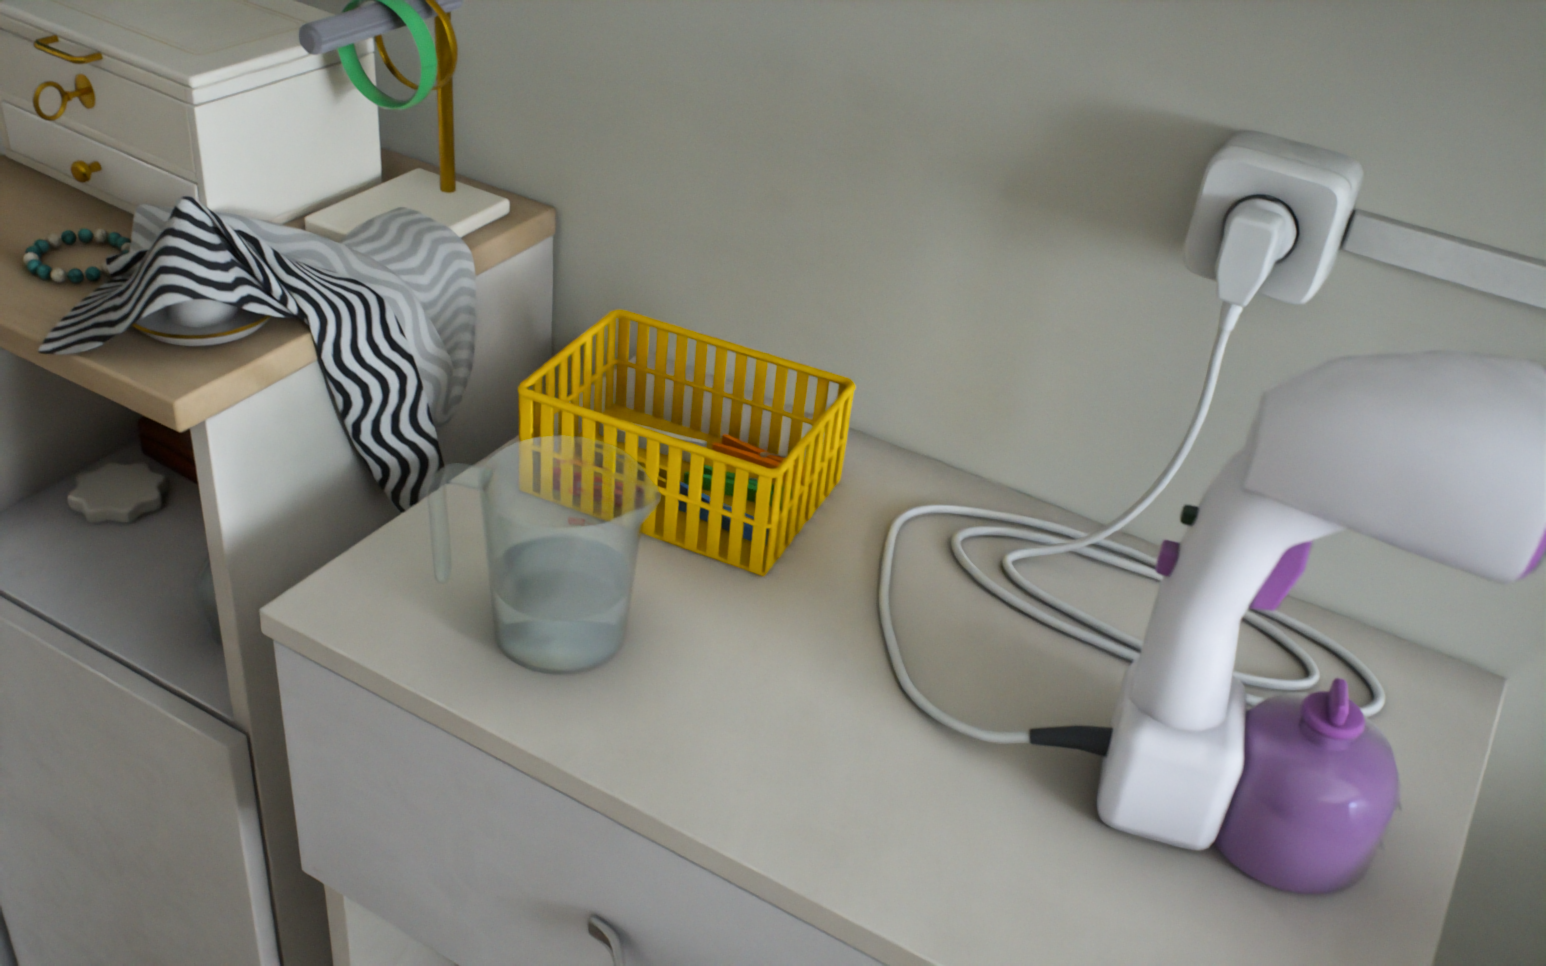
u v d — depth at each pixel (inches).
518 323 43.89
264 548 37.66
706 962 30.57
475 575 34.70
